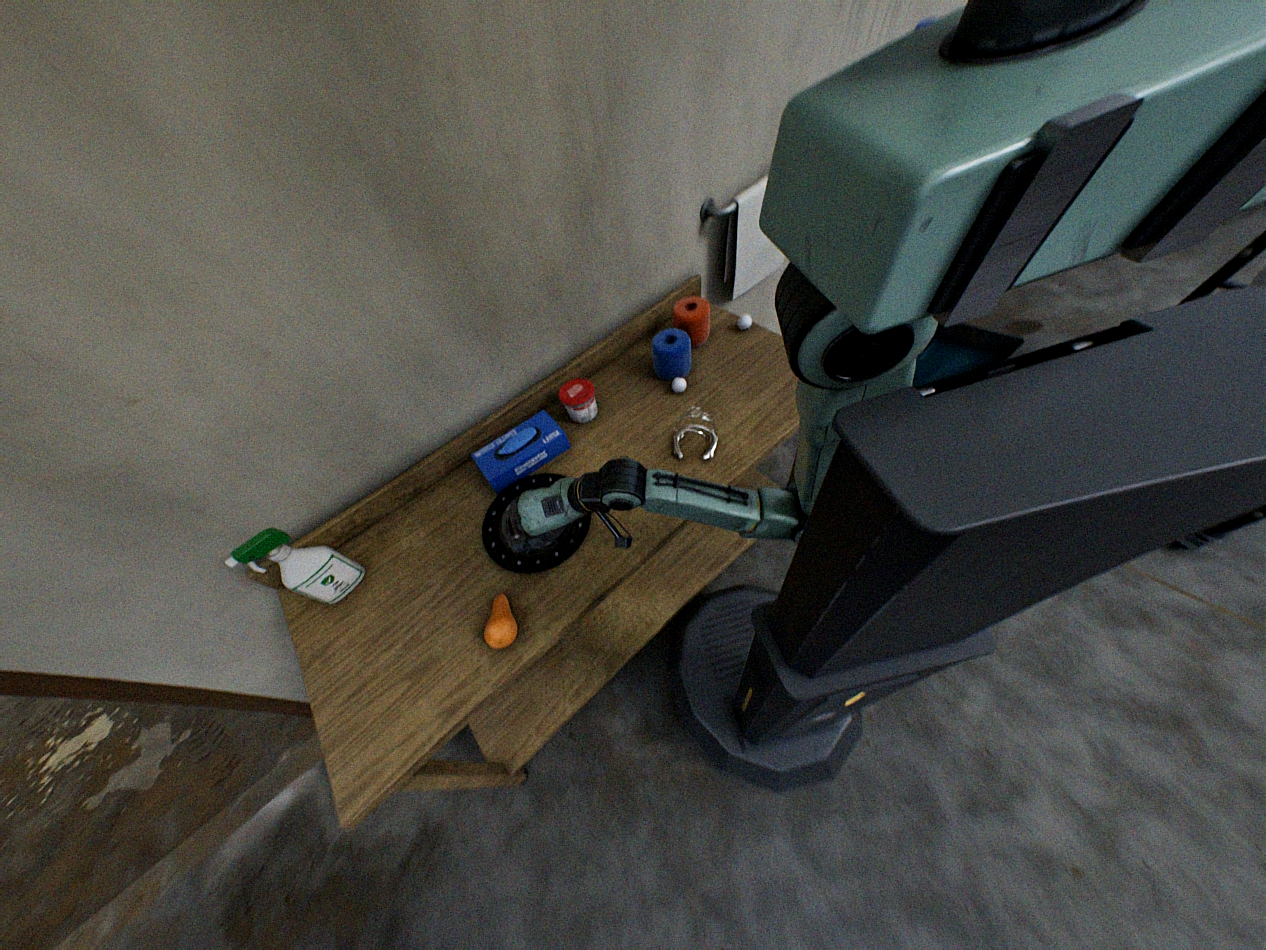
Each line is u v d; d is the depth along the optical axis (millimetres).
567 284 1168
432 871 1466
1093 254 252
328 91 722
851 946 1239
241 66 667
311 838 1584
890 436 267
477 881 1430
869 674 564
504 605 937
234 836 1638
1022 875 1269
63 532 847
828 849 1331
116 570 927
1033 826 1311
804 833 1355
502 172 923
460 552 1077
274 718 1834
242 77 672
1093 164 202
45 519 824
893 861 1304
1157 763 1356
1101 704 1432
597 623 1598
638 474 670
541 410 1318
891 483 250
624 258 1240
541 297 1141
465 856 1468
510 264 1039
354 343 928
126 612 985
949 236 219
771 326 1989
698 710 1337
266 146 714
